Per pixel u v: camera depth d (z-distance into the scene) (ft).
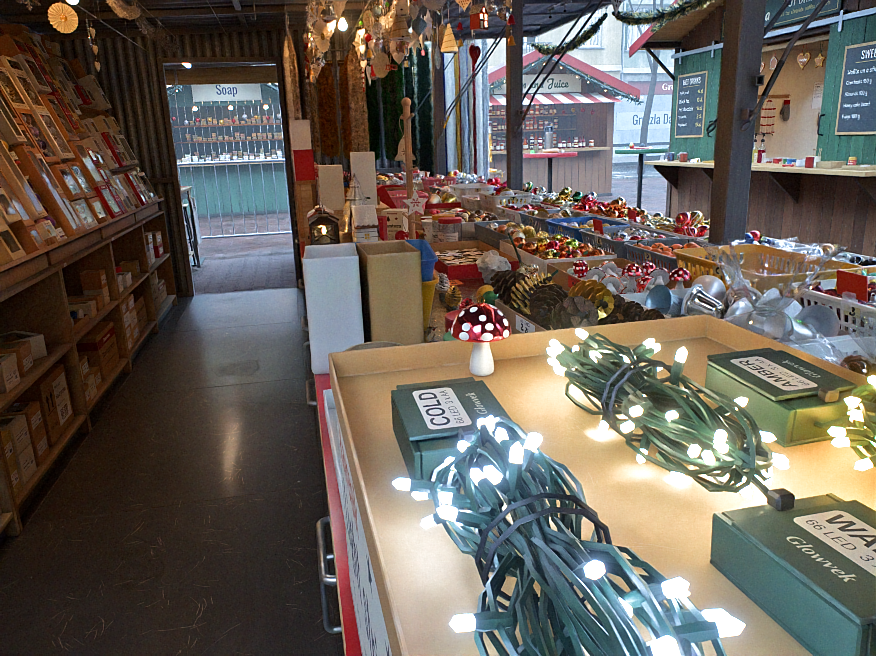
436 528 0.909
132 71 17.726
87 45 17.351
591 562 0.571
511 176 9.935
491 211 8.975
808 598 0.655
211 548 7.177
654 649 0.511
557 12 16.283
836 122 17.326
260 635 5.878
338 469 2.044
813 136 26.276
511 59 9.495
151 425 10.426
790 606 0.681
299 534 7.376
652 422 0.972
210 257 26.195
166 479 8.708
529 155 28.341
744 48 4.745
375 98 18.737
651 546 0.852
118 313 12.589
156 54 17.718
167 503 8.119
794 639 0.690
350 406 1.338
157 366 13.241
